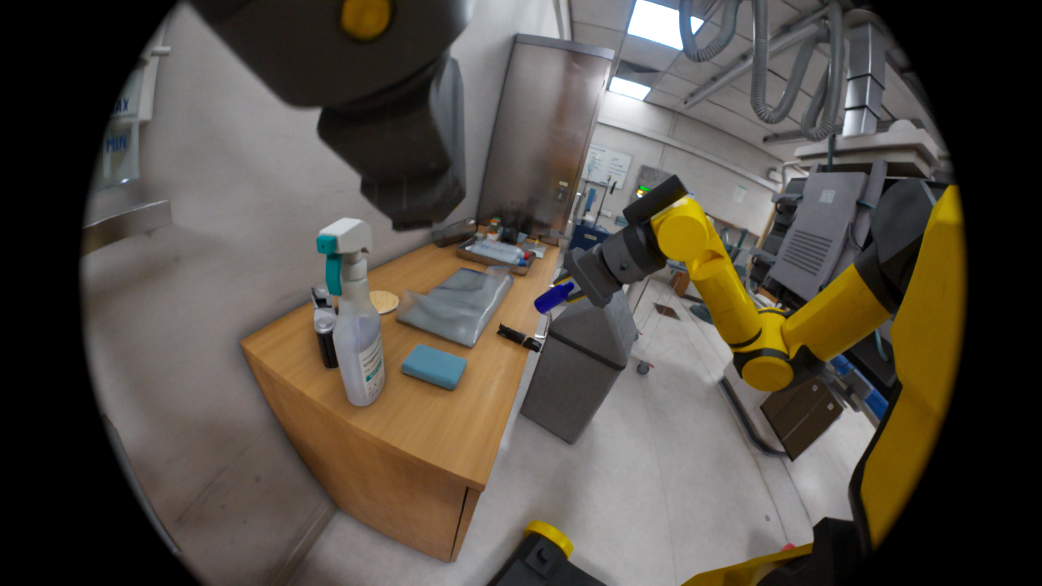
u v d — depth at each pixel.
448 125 0.112
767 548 0.660
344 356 0.270
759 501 0.931
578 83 1.042
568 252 0.467
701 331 2.911
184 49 0.098
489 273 0.841
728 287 0.308
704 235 0.272
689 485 1.064
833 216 0.658
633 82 2.916
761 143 2.977
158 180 0.142
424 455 0.283
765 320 0.325
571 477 1.067
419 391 0.372
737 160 3.385
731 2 0.649
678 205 0.317
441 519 0.376
